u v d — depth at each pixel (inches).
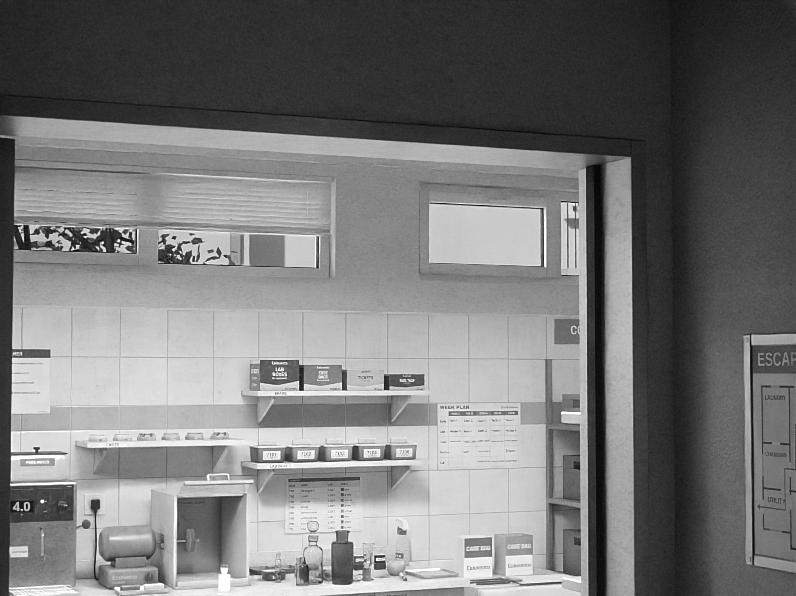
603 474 95.59
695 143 92.46
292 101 85.13
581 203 98.84
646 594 92.27
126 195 247.72
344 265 261.36
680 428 93.32
